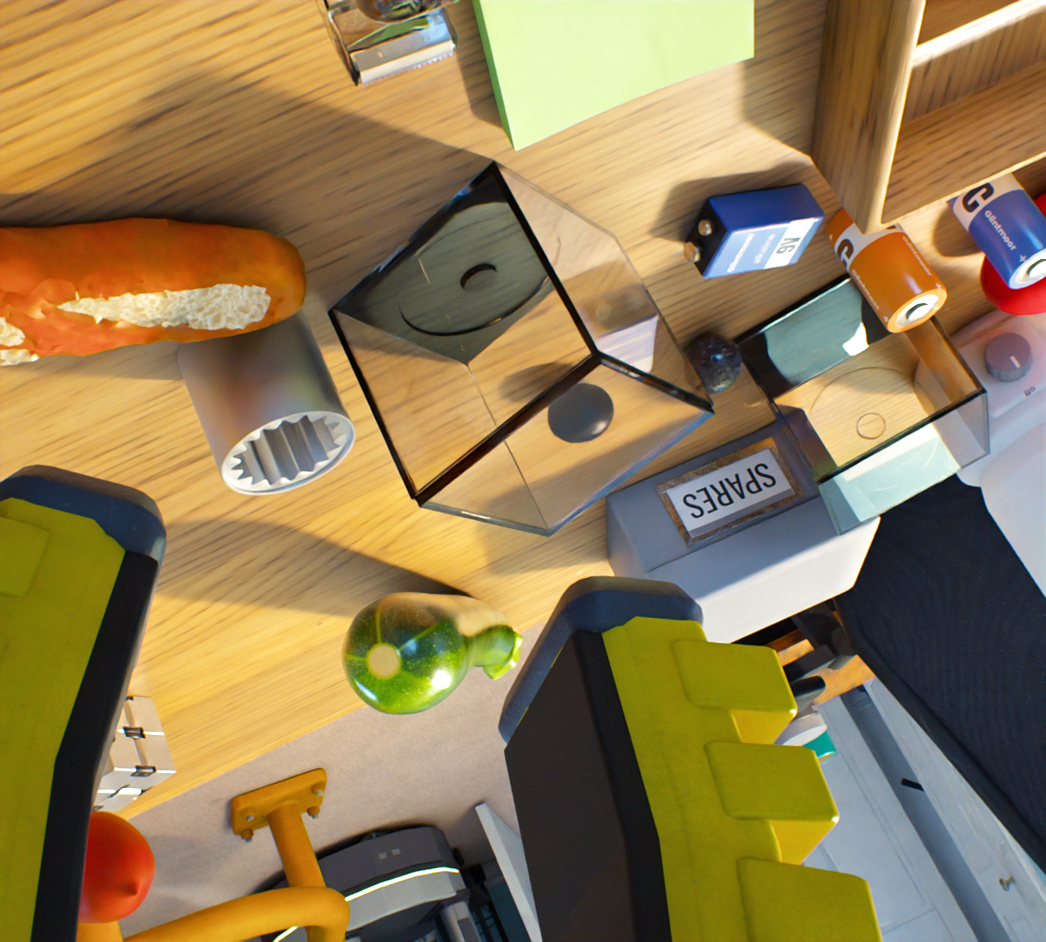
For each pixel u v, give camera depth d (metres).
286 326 0.424
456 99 0.387
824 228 0.535
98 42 0.321
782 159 0.481
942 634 1.433
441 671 0.558
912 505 1.459
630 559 0.671
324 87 0.363
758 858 0.104
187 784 0.771
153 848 3.259
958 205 0.541
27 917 0.083
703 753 0.110
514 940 4.858
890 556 1.474
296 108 0.365
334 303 0.445
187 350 0.425
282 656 0.672
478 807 4.137
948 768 3.487
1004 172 0.471
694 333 0.564
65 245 0.355
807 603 0.719
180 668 0.635
